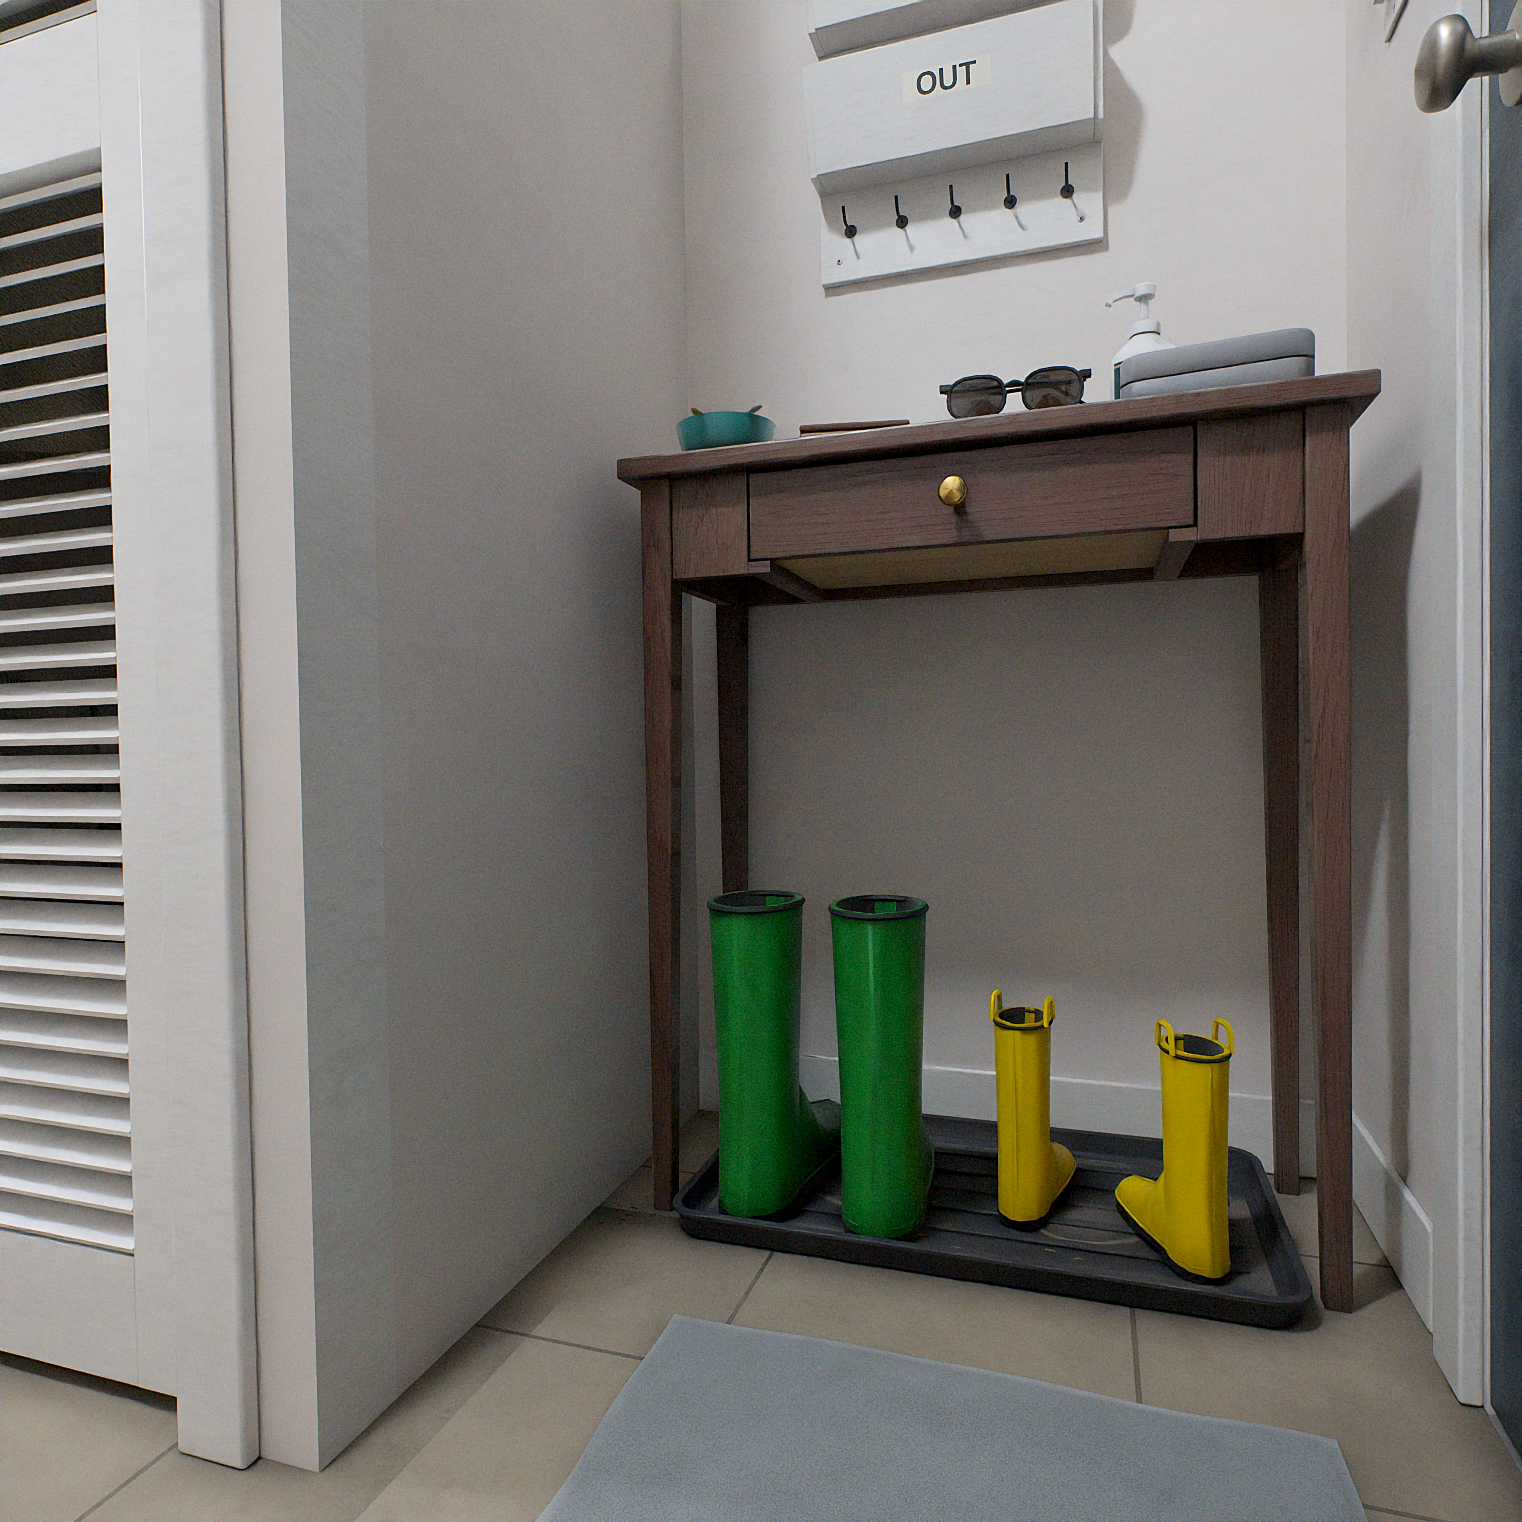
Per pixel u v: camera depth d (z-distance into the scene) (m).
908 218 1.207
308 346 0.676
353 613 0.715
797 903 1.007
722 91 1.293
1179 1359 0.783
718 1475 0.659
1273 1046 1.061
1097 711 1.163
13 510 0.764
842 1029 0.960
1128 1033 1.161
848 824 1.263
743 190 1.287
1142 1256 0.926
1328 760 0.836
